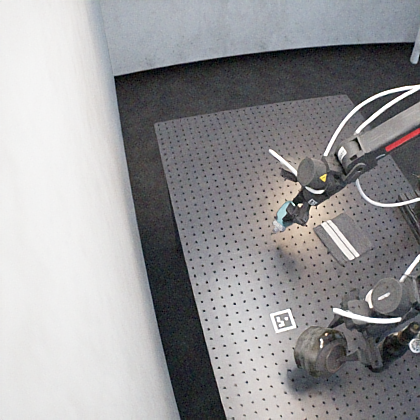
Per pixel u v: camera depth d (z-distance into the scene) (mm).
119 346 522
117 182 1196
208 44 2670
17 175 255
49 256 296
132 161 2388
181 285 1890
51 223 325
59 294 299
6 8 265
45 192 325
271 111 1435
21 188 259
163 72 2961
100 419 304
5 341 173
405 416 786
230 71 2950
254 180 1234
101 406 323
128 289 830
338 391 841
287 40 2792
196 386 1594
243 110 1444
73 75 625
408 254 1061
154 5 2334
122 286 737
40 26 395
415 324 697
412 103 2740
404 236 1097
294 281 1023
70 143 497
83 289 393
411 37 2987
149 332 1090
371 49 3210
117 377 441
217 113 1430
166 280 1907
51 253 304
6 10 264
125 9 2301
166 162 1286
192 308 1817
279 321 957
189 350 1694
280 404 831
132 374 564
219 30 2602
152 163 2374
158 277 1917
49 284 278
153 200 2204
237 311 977
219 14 2502
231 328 950
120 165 1530
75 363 287
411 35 2969
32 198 282
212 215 1156
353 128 1380
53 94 430
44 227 300
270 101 2718
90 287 432
